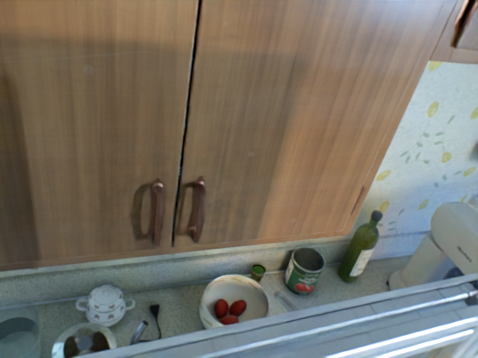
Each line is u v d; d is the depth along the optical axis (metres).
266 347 0.249
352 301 0.284
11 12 0.422
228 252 1.262
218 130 0.590
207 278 1.274
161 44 0.490
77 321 1.092
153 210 0.642
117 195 0.605
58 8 0.433
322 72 0.584
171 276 1.216
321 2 0.519
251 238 0.758
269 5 0.501
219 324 1.061
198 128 0.577
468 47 0.639
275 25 0.519
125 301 1.113
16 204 0.562
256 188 0.684
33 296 1.092
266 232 0.761
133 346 0.228
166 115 0.549
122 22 0.461
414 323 0.278
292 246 1.330
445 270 1.311
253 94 0.571
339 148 0.687
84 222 0.616
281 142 0.640
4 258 0.611
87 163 0.557
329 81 0.597
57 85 0.481
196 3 0.474
